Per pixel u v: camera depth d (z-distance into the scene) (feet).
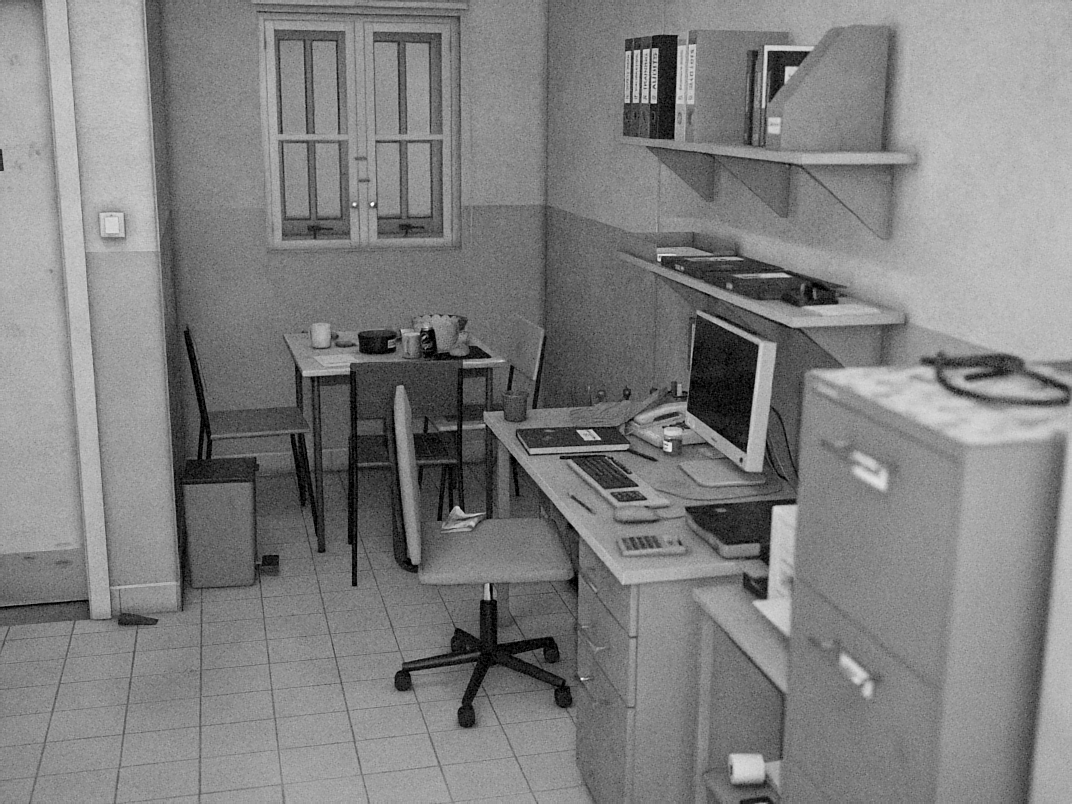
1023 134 8.182
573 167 18.361
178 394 18.018
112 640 13.806
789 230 11.575
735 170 11.272
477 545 12.353
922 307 9.455
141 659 13.348
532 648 13.105
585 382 18.302
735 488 11.156
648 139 12.304
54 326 14.069
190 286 18.941
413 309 19.835
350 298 19.558
